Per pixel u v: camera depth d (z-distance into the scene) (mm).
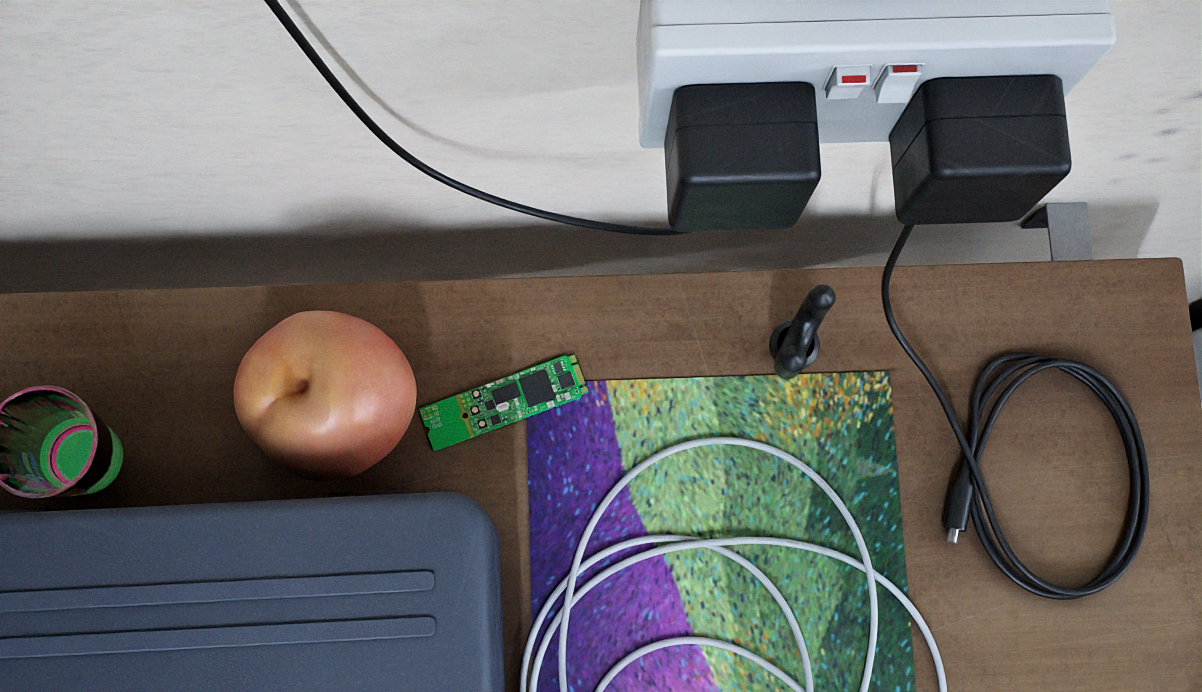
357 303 672
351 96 517
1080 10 427
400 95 552
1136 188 711
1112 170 680
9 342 665
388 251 775
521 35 501
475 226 733
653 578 646
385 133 549
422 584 548
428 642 544
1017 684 639
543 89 551
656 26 425
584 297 675
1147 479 657
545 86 548
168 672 540
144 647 541
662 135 490
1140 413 668
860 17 425
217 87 537
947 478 659
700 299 676
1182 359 674
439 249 775
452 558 551
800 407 664
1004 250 822
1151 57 542
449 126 588
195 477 653
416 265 806
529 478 655
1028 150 441
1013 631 645
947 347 673
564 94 557
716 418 663
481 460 657
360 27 489
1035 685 639
